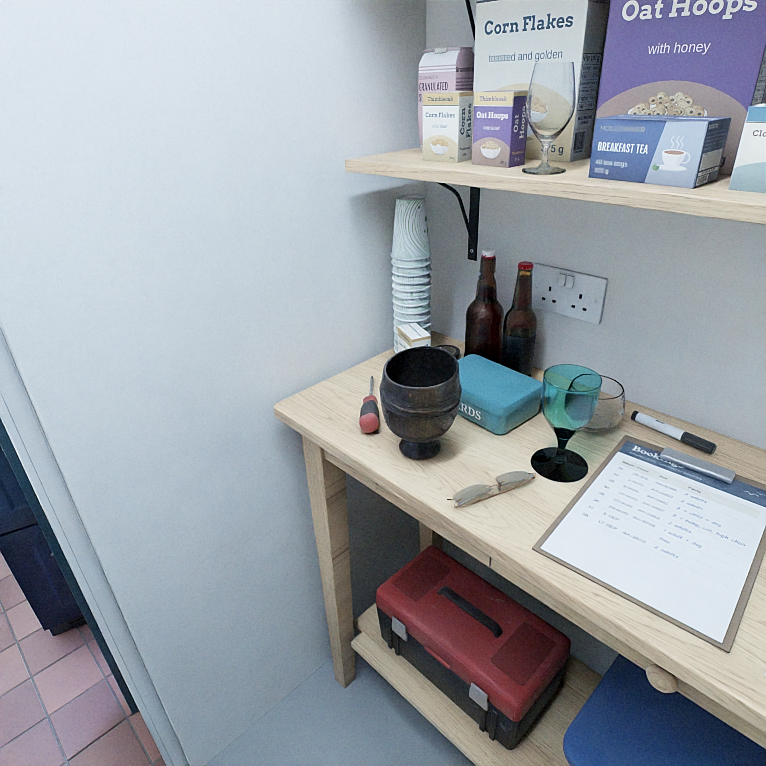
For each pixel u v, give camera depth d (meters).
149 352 0.836
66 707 1.404
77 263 0.722
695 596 0.606
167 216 0.786
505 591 1.466
